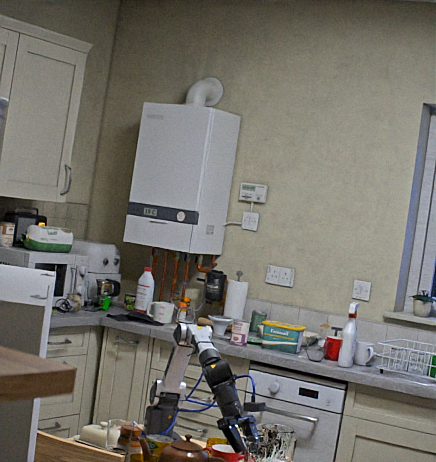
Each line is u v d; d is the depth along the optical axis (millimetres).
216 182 4891
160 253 5217
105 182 5409
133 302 5113
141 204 4929
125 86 5371
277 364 4174
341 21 4760
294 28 4884
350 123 4720
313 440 4106
